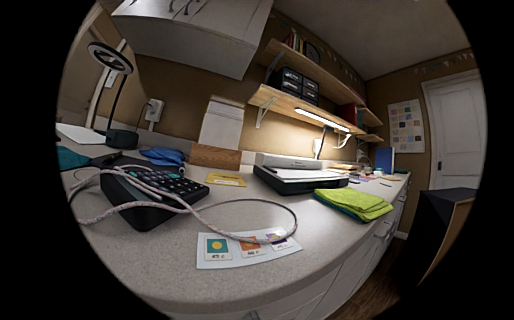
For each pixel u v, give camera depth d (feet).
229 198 0.664
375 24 2.501
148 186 0.338
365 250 0.596
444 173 1.623
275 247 0.310
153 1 0.728
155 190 0.348
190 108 1.849
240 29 1.309
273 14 2.996
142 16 0.682
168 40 1.208
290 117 2.811
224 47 1.439
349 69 4.856
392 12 1.774
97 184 0.192
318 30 3.592
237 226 0.408
